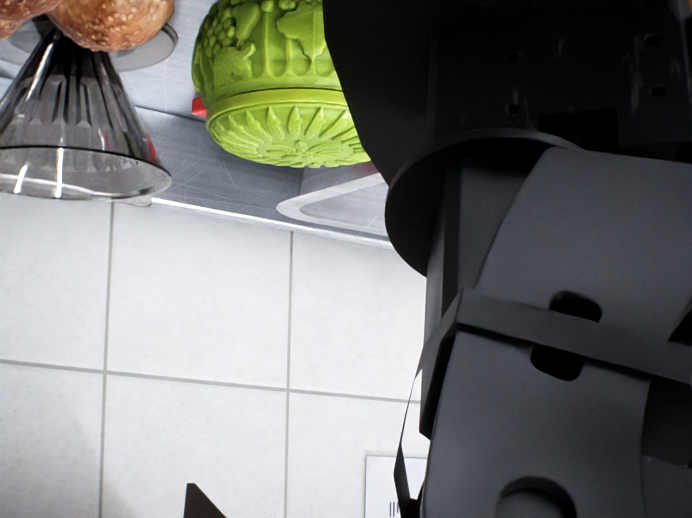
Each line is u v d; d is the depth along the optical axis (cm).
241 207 94.8
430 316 22.3
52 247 88.3
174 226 94.5
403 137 26.9
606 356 18.2
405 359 106.4
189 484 24.5
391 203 23.1
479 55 23.7
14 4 51.3
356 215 93.8
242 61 66.7
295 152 70.7
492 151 22.0
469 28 24.2
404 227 23.5
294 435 98.8
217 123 69.0
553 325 18.5
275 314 99.0
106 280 90.5
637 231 19.7
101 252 90.6
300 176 98.4
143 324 92.0
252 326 97.6
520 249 19.3
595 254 19.4
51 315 87.6
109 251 91.0
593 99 22.4
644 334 18.6
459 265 20.8
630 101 22.2
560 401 17.9
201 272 95.4
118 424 89.8
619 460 17.4
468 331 18.4
